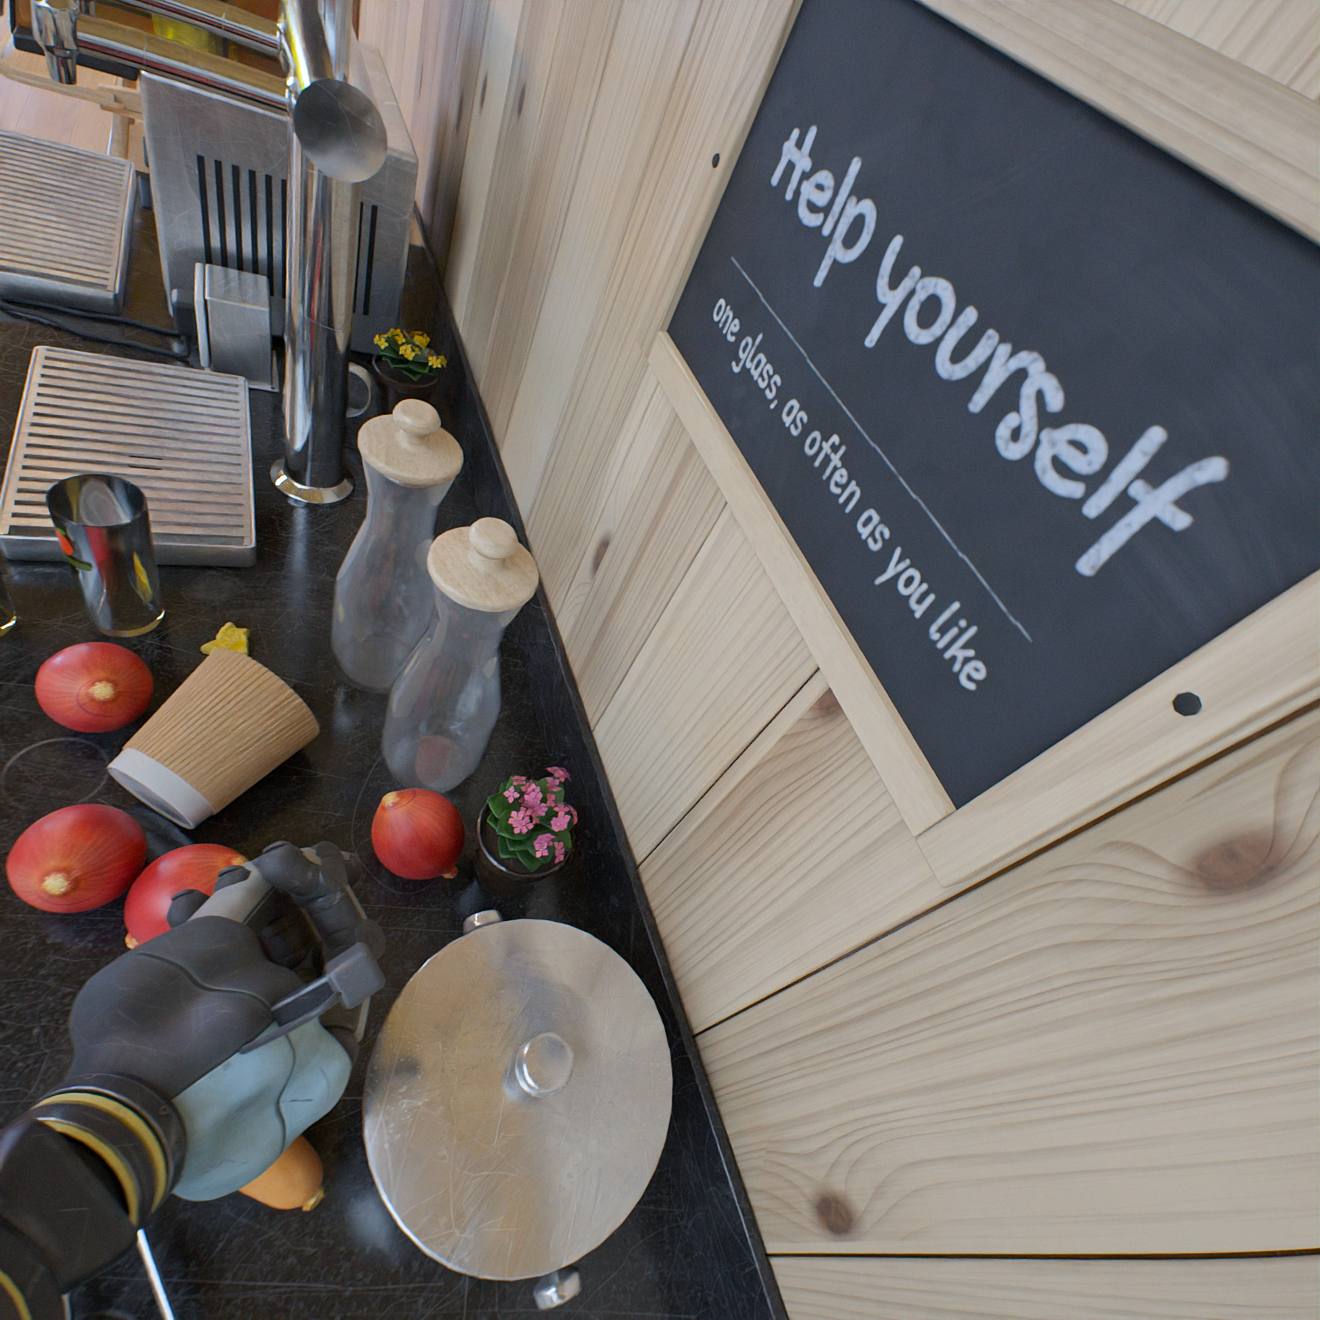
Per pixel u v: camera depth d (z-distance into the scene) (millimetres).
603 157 569
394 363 848
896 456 312
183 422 771
